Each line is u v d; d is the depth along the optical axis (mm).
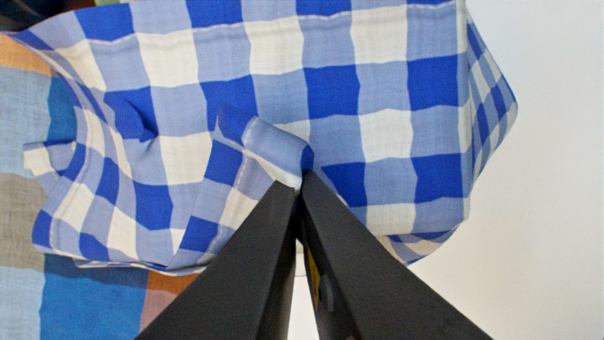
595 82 251
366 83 131
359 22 126
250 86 130
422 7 125
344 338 68
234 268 71
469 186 146
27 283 278
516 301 292
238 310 63
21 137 251
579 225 277
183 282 281
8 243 270
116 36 125
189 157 135
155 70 128
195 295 66
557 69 249
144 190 139
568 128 259
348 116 134
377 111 134
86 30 125
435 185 141
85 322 288
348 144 136
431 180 140
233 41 126
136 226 147
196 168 136
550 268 286
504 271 285
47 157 246
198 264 148
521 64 247
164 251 144
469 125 143
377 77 131
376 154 137
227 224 134
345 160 138
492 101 195
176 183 137
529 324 298
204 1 123
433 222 145
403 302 64
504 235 278
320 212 86
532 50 245
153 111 131
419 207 142
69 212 167
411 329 59
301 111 133
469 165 144
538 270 286
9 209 264
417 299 64
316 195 92
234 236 79
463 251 280
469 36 195
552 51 246
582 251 283
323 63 129
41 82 243
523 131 259
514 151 262
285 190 94
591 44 245
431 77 131
